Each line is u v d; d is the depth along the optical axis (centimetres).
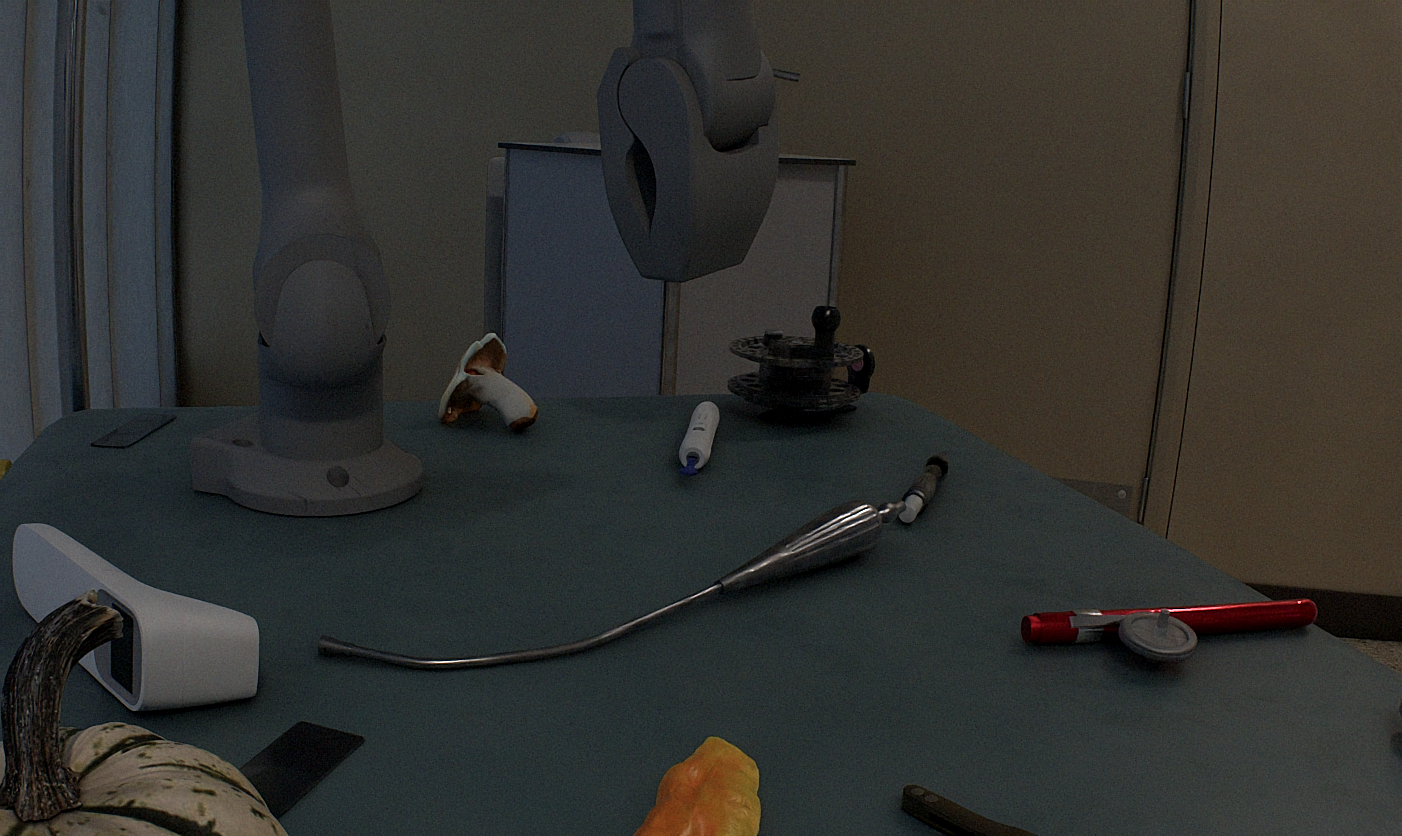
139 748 23.1
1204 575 55.4
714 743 37.9
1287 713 41.2
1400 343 213.6
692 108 60.8
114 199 191.7
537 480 65.6
